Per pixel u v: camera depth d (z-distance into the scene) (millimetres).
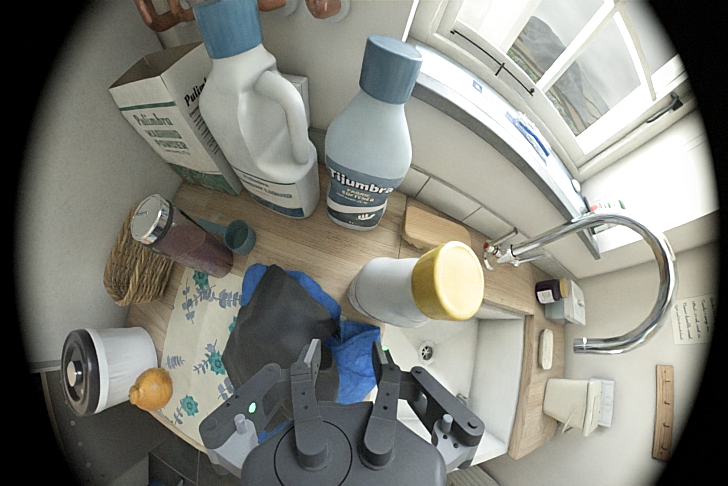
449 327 587
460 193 318
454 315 70
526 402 305
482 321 598
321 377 189
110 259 114
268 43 146
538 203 254
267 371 82
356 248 318
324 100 226
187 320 205
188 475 441
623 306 213
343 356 230
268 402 77
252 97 120
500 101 248
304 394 68
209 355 201
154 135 133
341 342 240
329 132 158
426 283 78
